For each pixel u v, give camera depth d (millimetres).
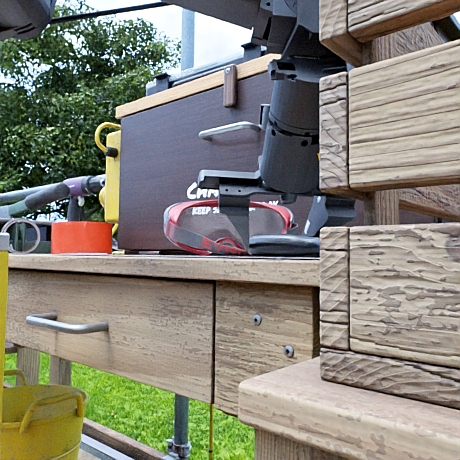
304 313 332
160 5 416
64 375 1520
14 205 1000
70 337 539
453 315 161
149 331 445
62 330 475
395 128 178
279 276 330
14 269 651
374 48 202
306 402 170
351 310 186
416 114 173
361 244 185
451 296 161
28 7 366
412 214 540
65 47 29639
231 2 366
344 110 193
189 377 405
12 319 643
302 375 202
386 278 177
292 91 354
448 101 166
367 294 182
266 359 352
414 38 260
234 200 422
